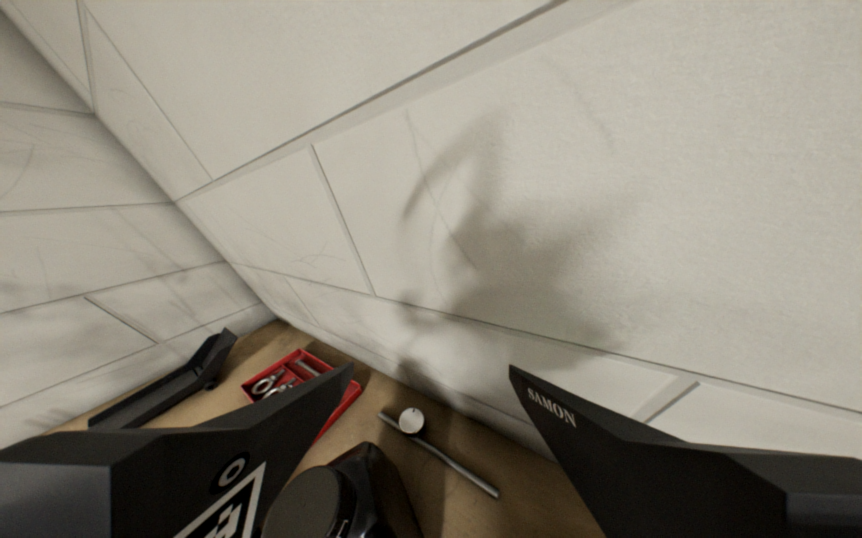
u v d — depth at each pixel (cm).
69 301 37.4
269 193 21.6
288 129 14.7
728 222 7.0
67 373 38.5
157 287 45.7
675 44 5.6
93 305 39.5
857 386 7.8
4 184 31.3
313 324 47.3
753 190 6.3
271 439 5.8
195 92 17.6
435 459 27.2
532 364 16.6
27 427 36.2
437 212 12.6
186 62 15.9
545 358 15.4
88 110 35.6
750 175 6.2
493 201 10.5
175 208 45.7
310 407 7.3
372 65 9.6
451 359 23.1
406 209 13.6
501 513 22.0
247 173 21.4
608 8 5.8
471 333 18.2
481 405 26.5
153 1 14.0
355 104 11.1
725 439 11.9
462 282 15.0
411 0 7.6
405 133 10.7
